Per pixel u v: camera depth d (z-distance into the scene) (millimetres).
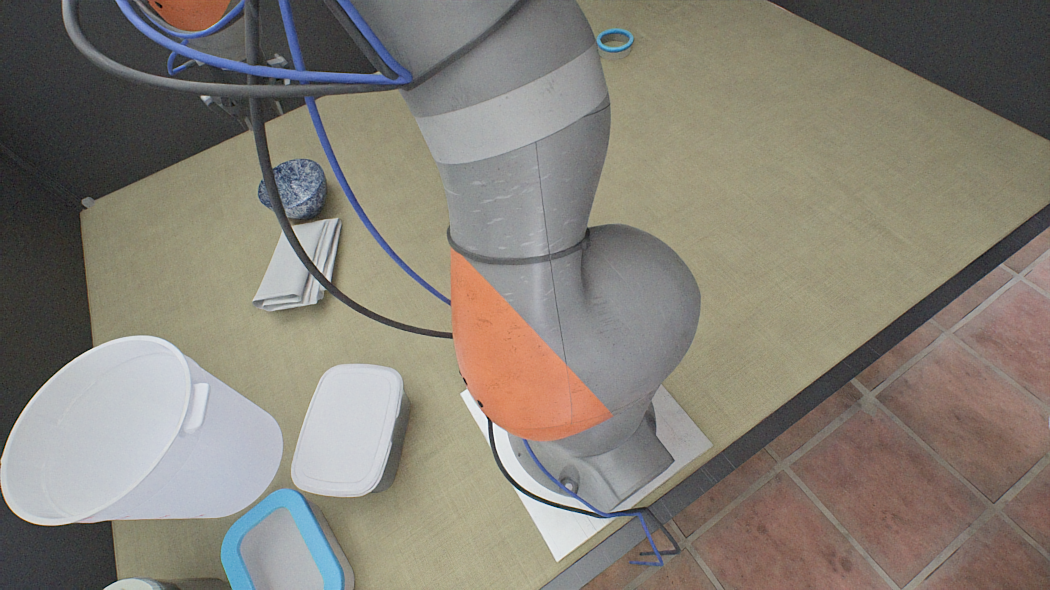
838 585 1334
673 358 393
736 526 1437
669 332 377
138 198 1173
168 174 1209
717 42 1244
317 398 731
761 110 1093
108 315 989
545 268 321
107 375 649
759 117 1082
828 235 897
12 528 617
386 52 244
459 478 740
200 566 714
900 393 1586
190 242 1074
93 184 1159
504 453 736
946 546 1354
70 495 590
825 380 759
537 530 689
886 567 1344
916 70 1093
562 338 344
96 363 630
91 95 1031
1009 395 1545
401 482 746
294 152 1200
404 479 748
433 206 1049
